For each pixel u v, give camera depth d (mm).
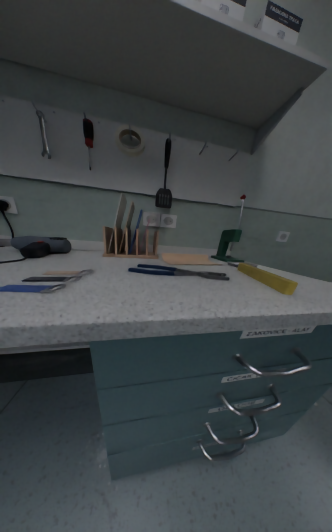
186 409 299
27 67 472
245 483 454
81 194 641
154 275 339
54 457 477
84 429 550
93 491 420
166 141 575
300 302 239
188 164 653
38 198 619
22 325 132
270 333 239
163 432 326
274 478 468
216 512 402
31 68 474
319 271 1120
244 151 672
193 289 263
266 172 744
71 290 218
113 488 427
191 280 321
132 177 635
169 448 373
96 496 412
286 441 559
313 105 659
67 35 389
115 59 434
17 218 635
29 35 395
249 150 688
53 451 490
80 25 368
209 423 346
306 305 228
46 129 527
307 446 550
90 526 369
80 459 477
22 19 365
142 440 323
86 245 718
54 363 813
